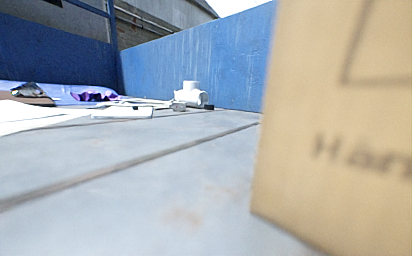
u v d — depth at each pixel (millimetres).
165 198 95
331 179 61
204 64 679
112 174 119
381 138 51
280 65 65
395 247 54
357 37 51
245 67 558
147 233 72
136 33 2718
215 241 70
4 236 71
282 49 64
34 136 197
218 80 643
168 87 874
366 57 51
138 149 170
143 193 99
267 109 71
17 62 933
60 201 90
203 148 184
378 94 50
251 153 175
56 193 97
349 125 55
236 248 67
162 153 159
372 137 52
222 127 299
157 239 69
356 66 52
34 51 969
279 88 66
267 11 485
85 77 1162
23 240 69
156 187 106
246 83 564
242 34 547
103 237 70
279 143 70
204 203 93
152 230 74
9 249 66
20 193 95
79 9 1146
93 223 76
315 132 61
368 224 57
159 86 931
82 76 1148
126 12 2531
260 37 509
